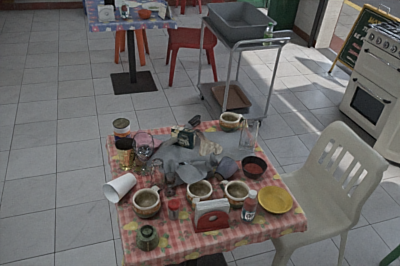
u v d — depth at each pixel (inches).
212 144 63.36
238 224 50.19
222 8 110.90
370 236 86.44
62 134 107.98
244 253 79.76
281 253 62.00
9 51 148.52
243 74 148.97
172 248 46.22
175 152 61.35
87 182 93.11
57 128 110.10
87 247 77.77
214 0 132.48
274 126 120.44
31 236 78.84
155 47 163.33
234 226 49.86
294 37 187.26
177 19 194.59
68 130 109.76
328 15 167.82
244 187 53.26
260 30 98.67
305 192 73.76
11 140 103.95
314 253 81.26
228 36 98.50
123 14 107.57
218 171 55.47
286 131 118.67
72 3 193.20
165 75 142.84
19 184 90.66
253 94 136.41
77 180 93.39
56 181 92.53
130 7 118.89
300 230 52.52
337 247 83.17
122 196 51.05
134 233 47.59
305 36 183.95
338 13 168.97
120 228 48.34
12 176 92.66
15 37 159.81
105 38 166.93
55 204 86.58
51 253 76.01
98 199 88.82
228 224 49.68
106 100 124.86
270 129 118.86
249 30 97.28
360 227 88.44
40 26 171.90
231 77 145.99
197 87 127.22
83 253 76.53
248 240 49.68
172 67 131.47
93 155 101.60
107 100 124.91
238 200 50.42
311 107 132.22
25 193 88.48
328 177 71.91
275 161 105.94
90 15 110.09
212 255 78.34
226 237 48.27
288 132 118.30
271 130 118.44
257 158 59.33
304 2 180.68
